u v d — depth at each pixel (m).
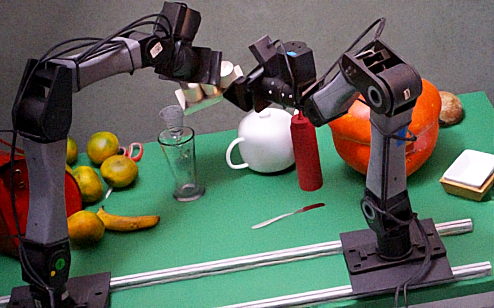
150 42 1.740
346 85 1.633
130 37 1.756
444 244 1.865
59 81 1.580
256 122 2.084
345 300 1.754
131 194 2.107
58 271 1.688
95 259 1.923
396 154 1.667
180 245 1.937
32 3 2.246
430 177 2.060
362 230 1.882
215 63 1.937
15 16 2.259
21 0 2.239
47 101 1.571
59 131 1.607
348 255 1.804
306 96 1.814
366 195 1.750
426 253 1.754
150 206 2.062
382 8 2.356
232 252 1.903
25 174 1.927
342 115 1.778
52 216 1.650
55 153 1.619
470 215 1.935
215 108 2.461
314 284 1.800
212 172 2.152
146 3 2.279
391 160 1.667
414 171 2.035
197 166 2.179
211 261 1.885
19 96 1.593
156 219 1.994
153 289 1.829
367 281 1.752
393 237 1.749
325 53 2.408
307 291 1.785
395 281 1.746
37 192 1.651
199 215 2.018
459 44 2.437
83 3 2.261
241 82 1.852
